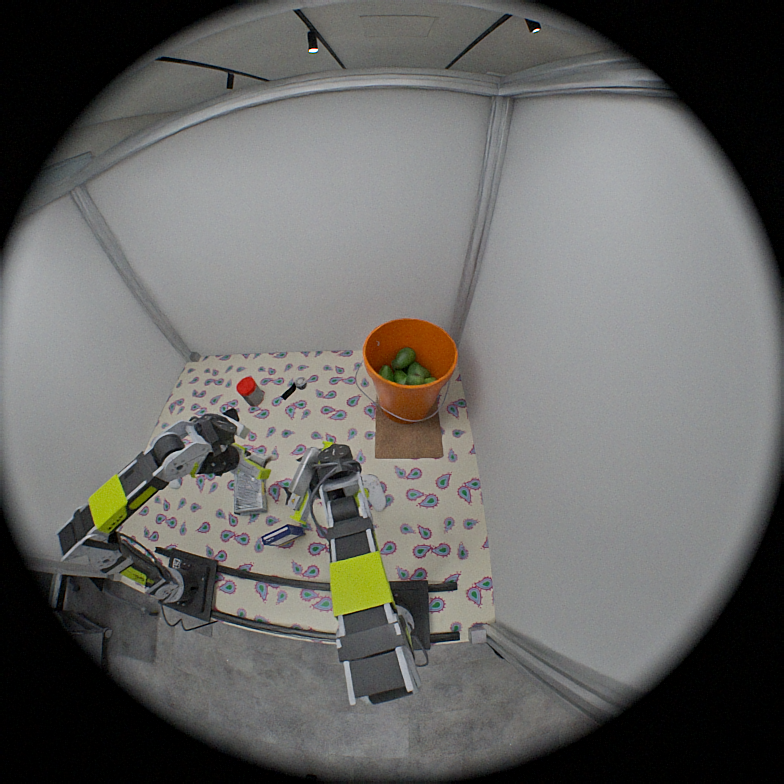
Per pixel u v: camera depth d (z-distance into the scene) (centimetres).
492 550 57.7
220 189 50.7
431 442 80.4
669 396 16.7
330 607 51.6
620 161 17.2
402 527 65.0
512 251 48.9
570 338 33.1
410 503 69.2
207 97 186.0
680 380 15.5
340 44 120.9
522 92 26.4
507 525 51.3
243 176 49.1
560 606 27.5
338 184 53.8
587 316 28.9
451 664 91.2
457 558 59.2
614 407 24.5
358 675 15.2
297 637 44.8
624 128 14.7
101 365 57.9
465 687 81.7
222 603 49.2
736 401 9.9
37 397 34.9
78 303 47.1
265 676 83.4
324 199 56.9
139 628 84.6
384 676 14.9
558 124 24.7
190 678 73.2
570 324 32.8
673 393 16.3
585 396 30.0
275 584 53.0
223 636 94.8
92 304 52.4
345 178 52.7
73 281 44.0
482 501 68.6
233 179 49.3
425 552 60.7
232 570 53.9
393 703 78.0
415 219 62.0
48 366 38.5
